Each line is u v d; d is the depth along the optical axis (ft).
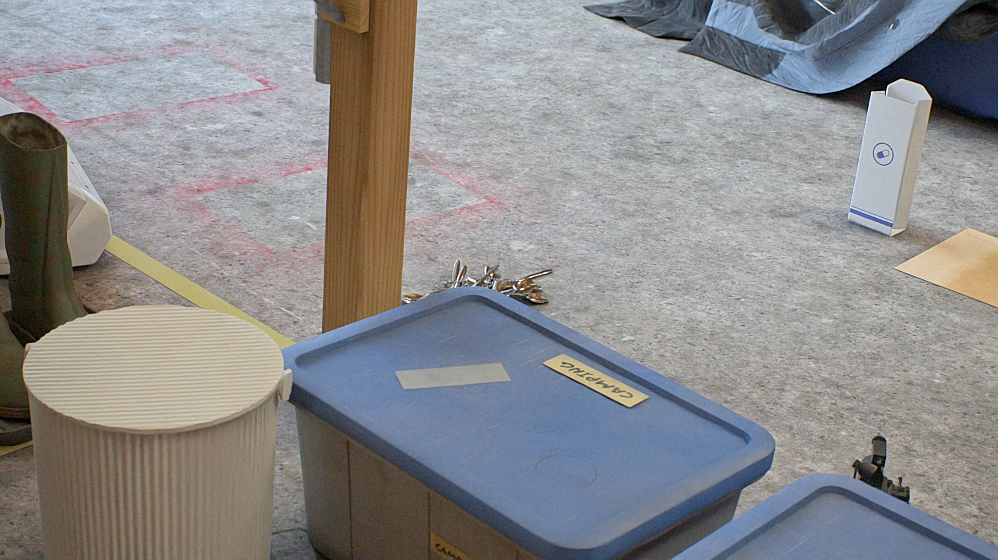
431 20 14.777
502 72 13.601
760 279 10.301
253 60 13.388
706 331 9.589
